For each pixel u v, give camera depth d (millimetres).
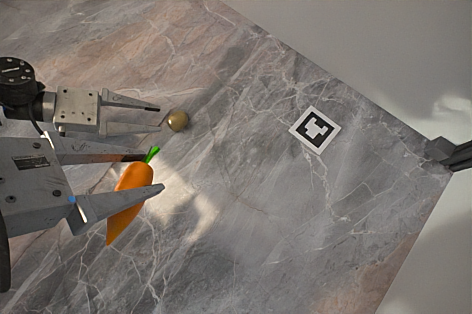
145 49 693
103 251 535
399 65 533
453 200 538
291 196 580
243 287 521
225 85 664
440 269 443
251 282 524
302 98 658
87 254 533
